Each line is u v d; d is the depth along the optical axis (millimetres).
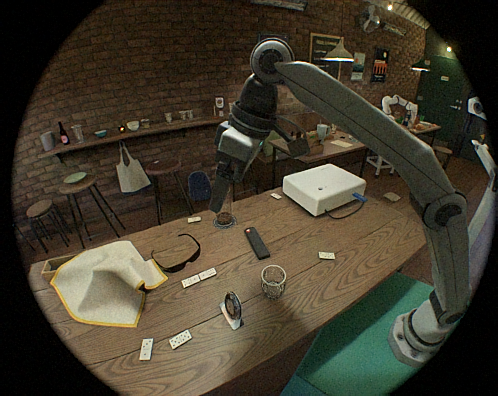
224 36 2206
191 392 366
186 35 2026
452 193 278
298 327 484
